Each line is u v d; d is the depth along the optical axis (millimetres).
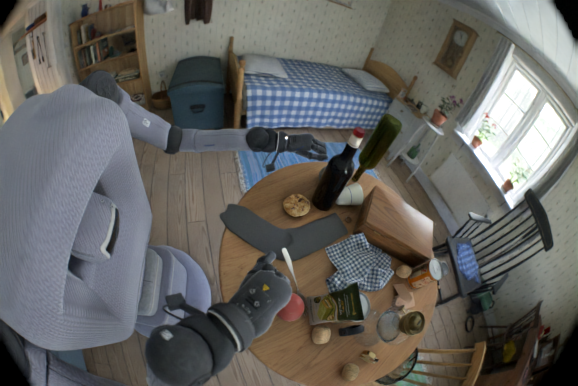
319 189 598
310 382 319
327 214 643
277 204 627
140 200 391
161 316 540
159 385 102
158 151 1576
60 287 97
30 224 78
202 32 1645
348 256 550
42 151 114
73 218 144
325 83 1920
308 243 556
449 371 740
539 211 592
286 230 571
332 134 2251
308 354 369
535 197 652
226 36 1783
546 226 495
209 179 1517
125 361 569
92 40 933
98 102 201
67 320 91
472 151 1315
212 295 1013
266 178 683
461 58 1151
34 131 112
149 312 495
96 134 188
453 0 908
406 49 1843
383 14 1887
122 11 1007
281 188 670
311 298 432
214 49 1863
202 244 1194
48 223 102
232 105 2221
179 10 1335
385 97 2121
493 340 734
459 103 1280
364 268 511
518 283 777
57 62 736
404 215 590
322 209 634
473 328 994
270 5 1614
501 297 937
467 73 1218
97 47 1039
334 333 412
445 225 1760
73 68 1020
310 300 433
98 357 489
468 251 1032
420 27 1523
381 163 2132
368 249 573
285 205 602
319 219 618
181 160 1571
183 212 1296
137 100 1761
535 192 712
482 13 691
